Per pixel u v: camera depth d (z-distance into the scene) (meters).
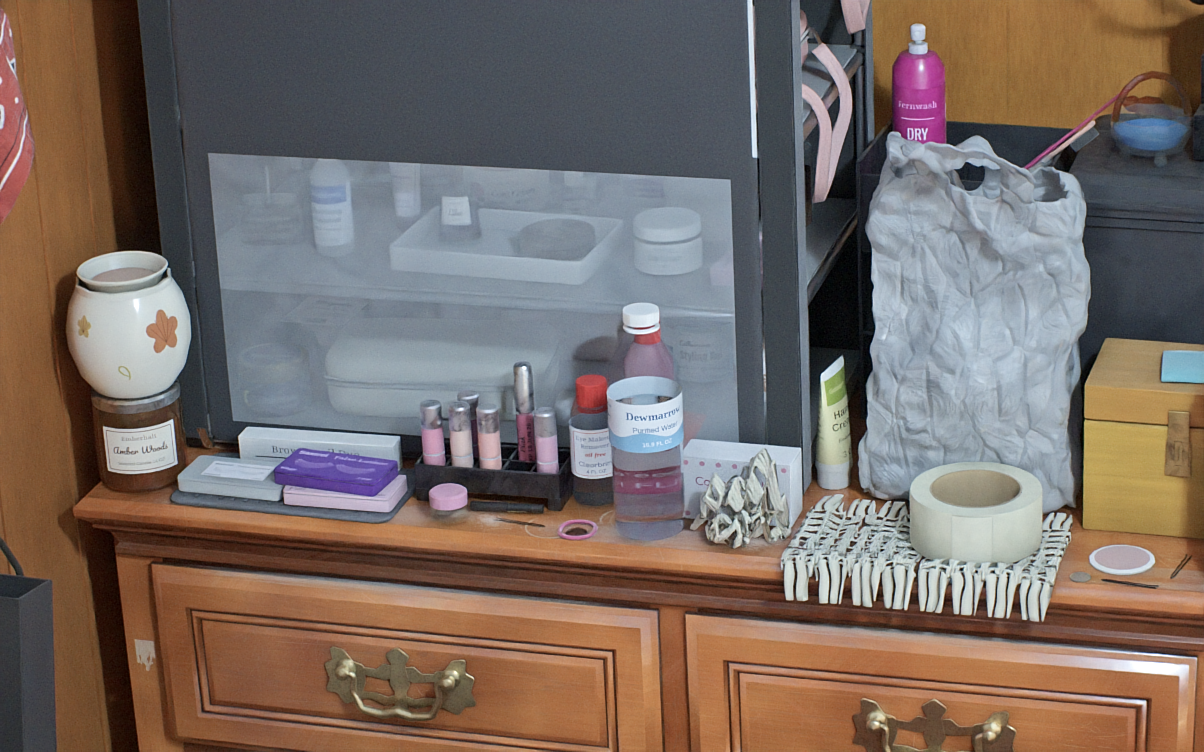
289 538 2.883
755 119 2.825
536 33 3.106
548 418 2.839
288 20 2.923
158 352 2.880
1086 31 3.072
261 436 2.959
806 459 2.868
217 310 3.089
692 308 2.839
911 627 2.771
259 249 3.024
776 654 2.798
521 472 2.859
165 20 2.867
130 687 3.152
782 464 2.790
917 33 2.948
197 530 2.909
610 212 3.075
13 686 2.769
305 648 2.937
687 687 2.857
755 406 3.020
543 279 2.906
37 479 2.926
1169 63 3.060
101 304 2.865
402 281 2.927
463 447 2.872
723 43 2.854
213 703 2.994
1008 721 2.758
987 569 2.690
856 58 2.995
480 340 3.031
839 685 2.794
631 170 3.071
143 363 2.877
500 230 3.033
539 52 2.935
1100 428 2.739
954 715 2.771
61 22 2.908
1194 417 2.709
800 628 2.792
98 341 2.868
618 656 2.844
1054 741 2.753
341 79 2.914
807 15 3.030
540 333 3.044
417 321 3.085
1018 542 2.709
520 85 2.950
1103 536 2.764
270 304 3.217
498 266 2.917
